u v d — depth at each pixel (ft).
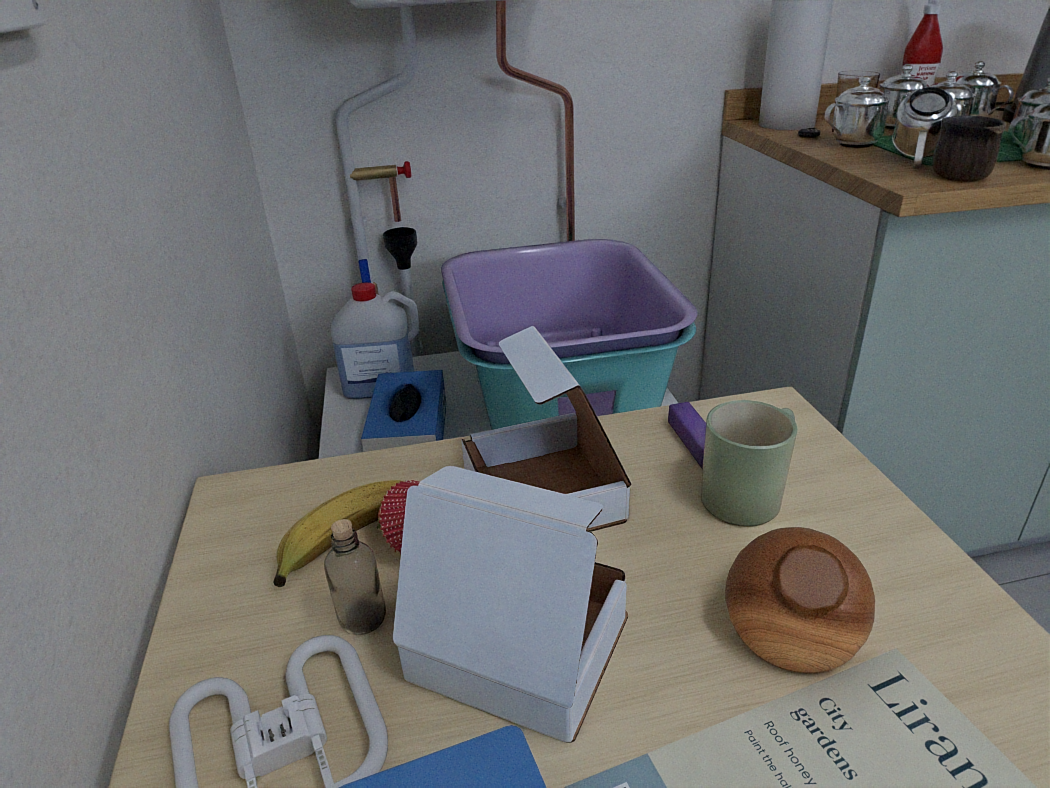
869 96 3.942
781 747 1.552
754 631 1.702
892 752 1.527
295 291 5.010
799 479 2.369
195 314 2.874
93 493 1.797
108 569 1.819
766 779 1.491
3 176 1.559
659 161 5.049
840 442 2.537
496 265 4.760
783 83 4.474
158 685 1.769
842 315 3.927
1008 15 4.990
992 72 5.185
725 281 5.333
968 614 1.854
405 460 2.553
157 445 2.278
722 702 1.670
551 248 4.787
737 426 2.273
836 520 2.190
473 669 1.602
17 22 1.578
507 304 4.876
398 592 1.660
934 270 3.651
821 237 4.022
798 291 4.344
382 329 4.365
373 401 4.096
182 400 2.578
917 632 1.814
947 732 1.559
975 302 3.808
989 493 4.627
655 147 4.993
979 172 3.387
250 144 4.478
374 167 4.562
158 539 2.178
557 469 2.454
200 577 2.091
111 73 2.278
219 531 2.263
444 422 4.313
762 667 1.748
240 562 2.139
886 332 3.791
